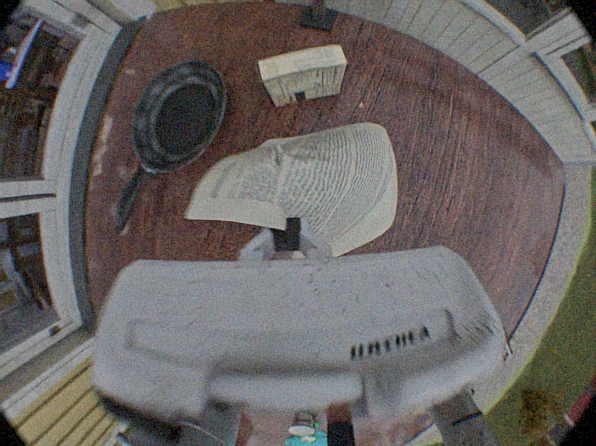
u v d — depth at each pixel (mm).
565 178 808
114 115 318
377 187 209
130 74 300
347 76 270
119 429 496
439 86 252
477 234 282
